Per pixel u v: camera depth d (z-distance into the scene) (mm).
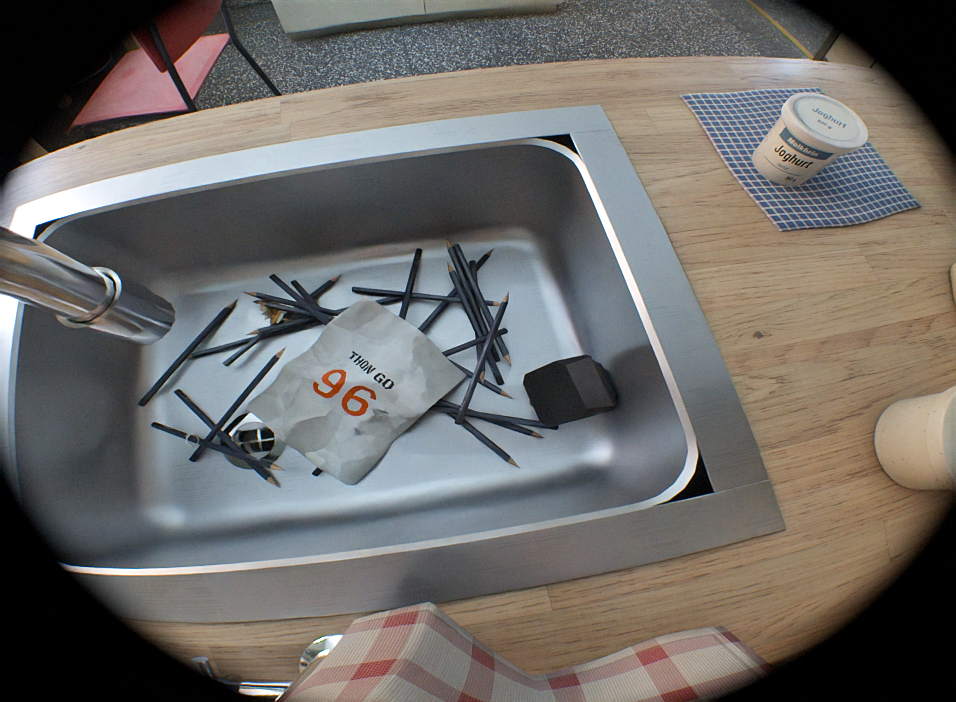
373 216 455
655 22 1820
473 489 423
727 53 1746
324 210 428
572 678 174
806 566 254
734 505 268
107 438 388
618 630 243
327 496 426
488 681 156
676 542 260
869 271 333
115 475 384
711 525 263
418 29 1774
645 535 262
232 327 491
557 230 478
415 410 421
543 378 419
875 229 348
